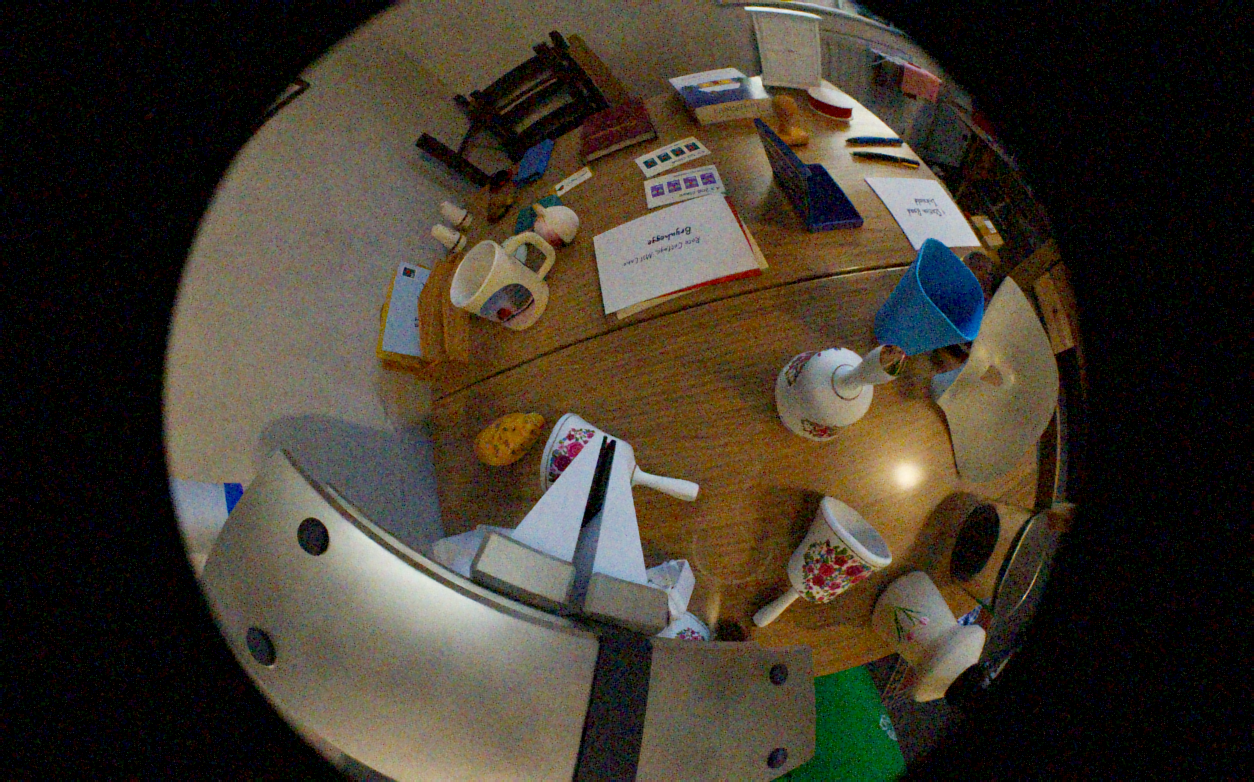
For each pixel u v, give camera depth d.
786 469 0.201
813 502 0.188
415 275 0.332
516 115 0.594
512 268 0.250
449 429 0.373
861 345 0.181
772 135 0.141
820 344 0.197
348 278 0.274
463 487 0.349
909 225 0.148
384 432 0.333
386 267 0.348
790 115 0.160
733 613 0.199
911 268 0.101
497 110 0.424
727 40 0.317
